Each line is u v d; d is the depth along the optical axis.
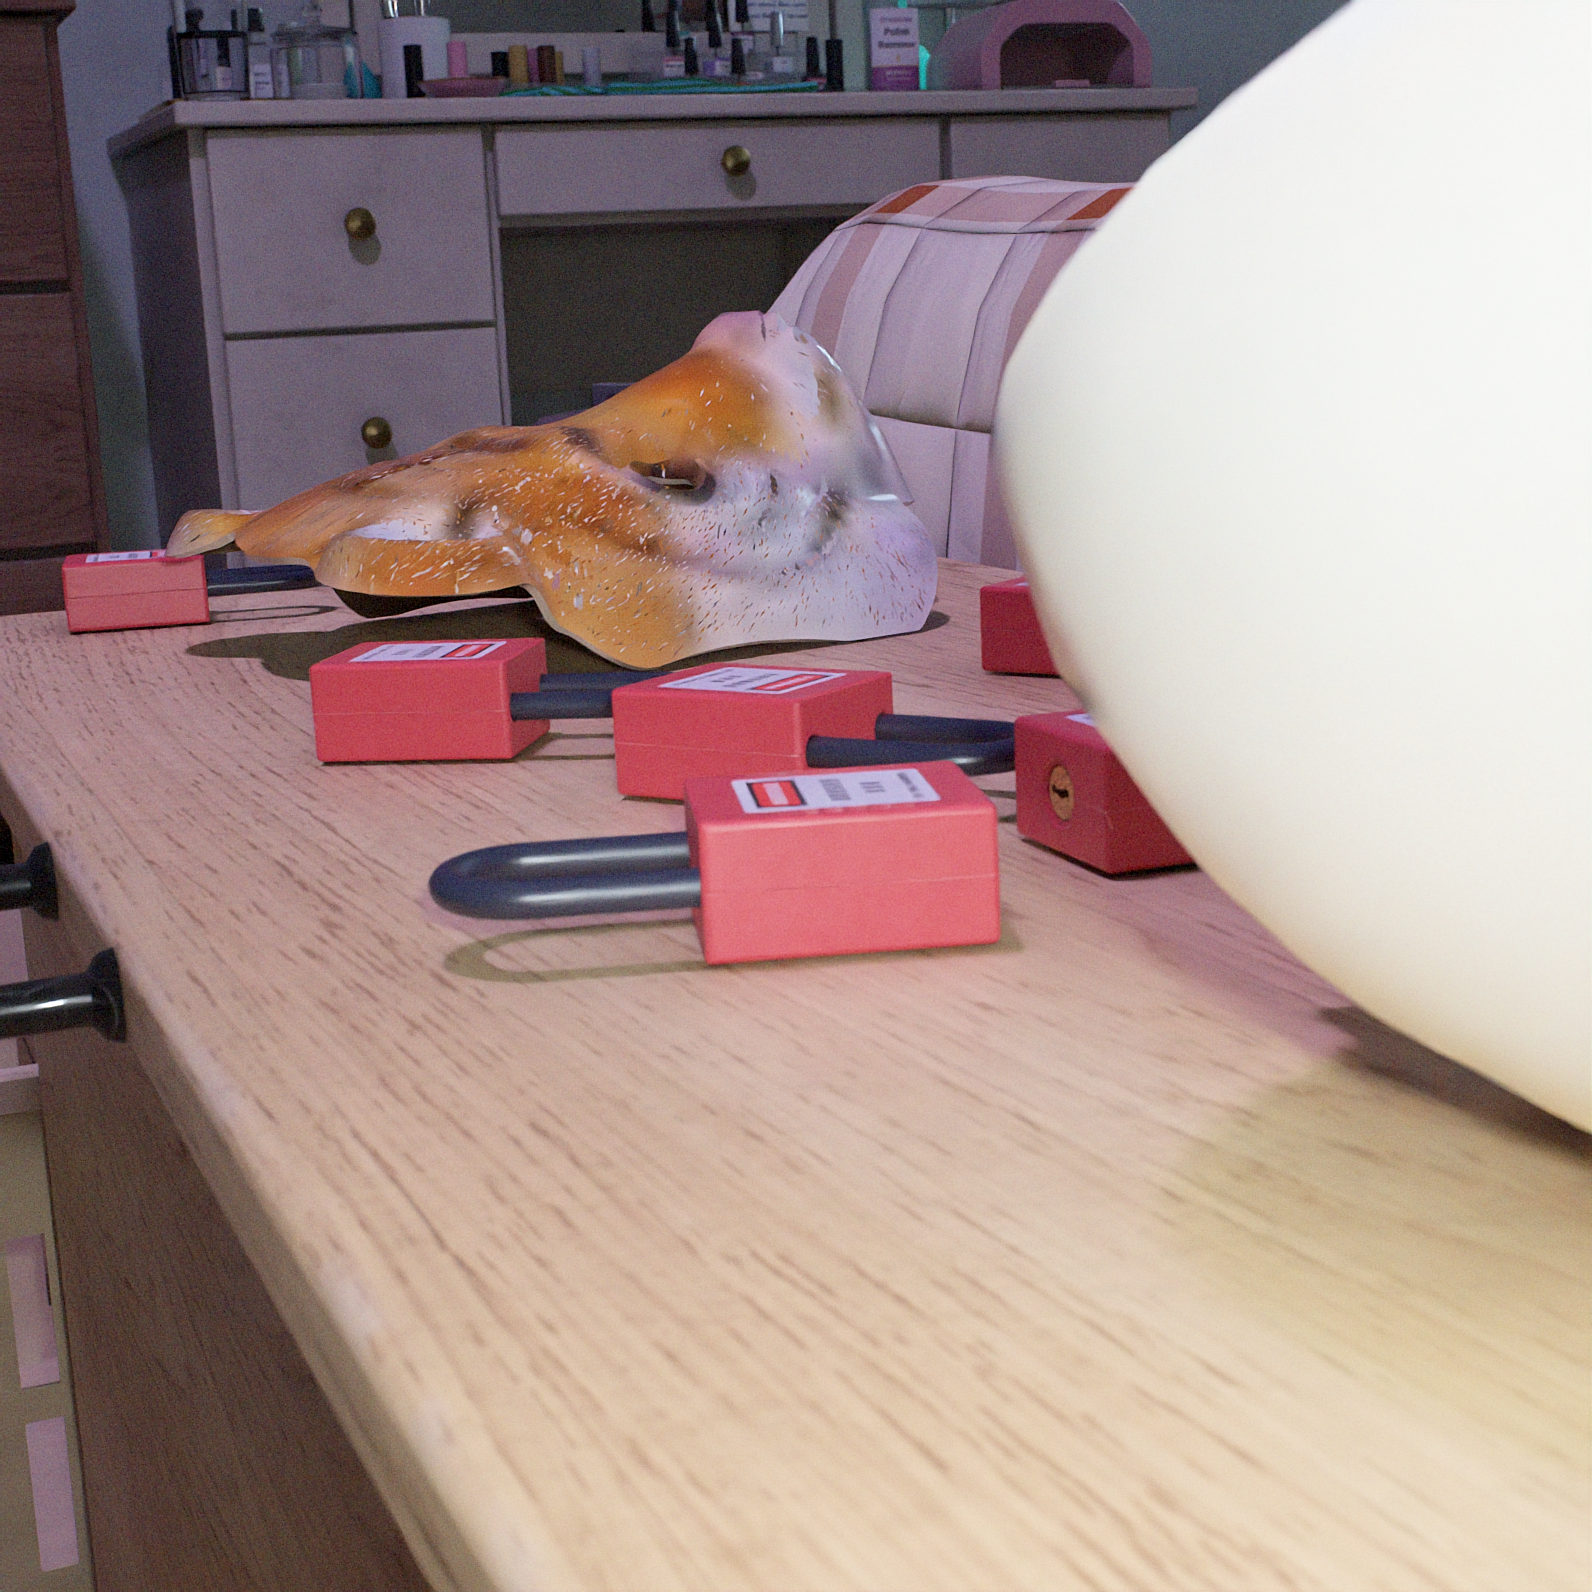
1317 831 0.236
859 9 2.882
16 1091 0.985
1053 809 0.457
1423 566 0.211
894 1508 0.217
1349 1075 0.327
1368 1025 0.348
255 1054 0.359
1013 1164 0.300
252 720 0.653
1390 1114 0.311
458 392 2.407
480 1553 0.220
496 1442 0.233
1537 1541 0.206
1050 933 0.404
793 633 0.731
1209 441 0.222
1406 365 0.205
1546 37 0.194
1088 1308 0.257
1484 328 0.200
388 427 2.359
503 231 2.550
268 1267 0.312
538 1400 0.241
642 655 0.699
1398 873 0.232
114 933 0.440
